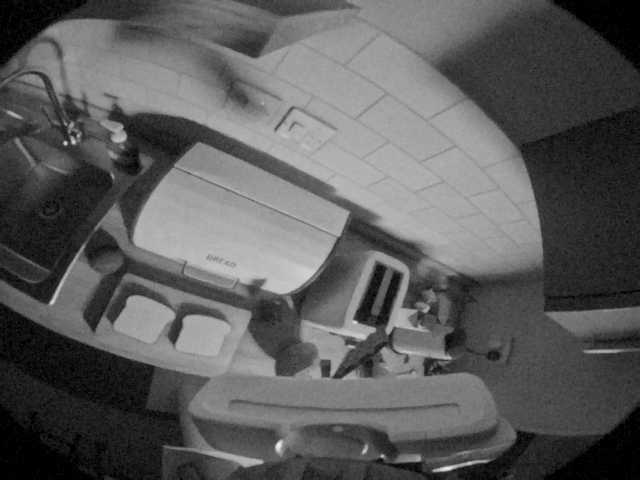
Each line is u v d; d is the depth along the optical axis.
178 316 0.452
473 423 0.084
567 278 0.171
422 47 0.197
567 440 0.643
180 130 0.469
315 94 0.313
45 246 0.454
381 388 0.138
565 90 0.168
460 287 1.014
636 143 0.122
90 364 0.853
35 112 0.334
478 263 0.780
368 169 0.466
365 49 0.218
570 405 0.367
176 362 0.419
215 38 0.092
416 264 0.888
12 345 0.603
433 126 0.317
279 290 0.548
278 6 0.078
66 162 0.444
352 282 0.504
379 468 0.051
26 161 0.410
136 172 0.488
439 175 0.421
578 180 0.196
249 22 0.080
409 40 0.192
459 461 0.061
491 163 0.347
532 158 0.267
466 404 0.104
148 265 0.466
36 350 0.696
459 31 0.156
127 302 0.399
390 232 0.733
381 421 0.104
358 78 0.267
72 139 0.389
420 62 0.217
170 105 0.387
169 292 0.457
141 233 0.394
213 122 0.424
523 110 0.232
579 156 0.201
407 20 0.162
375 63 0.236
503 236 0.559
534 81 0.181
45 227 0.462
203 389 0.133
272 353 0.548
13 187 0.405
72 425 0.574
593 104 0.159
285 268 0.481
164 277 0.477
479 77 0.213
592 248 0.160
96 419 0.706
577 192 0.194
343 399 0.128
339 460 0.064
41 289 0.327
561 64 0.133
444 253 0.778
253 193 0.435
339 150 0.432
